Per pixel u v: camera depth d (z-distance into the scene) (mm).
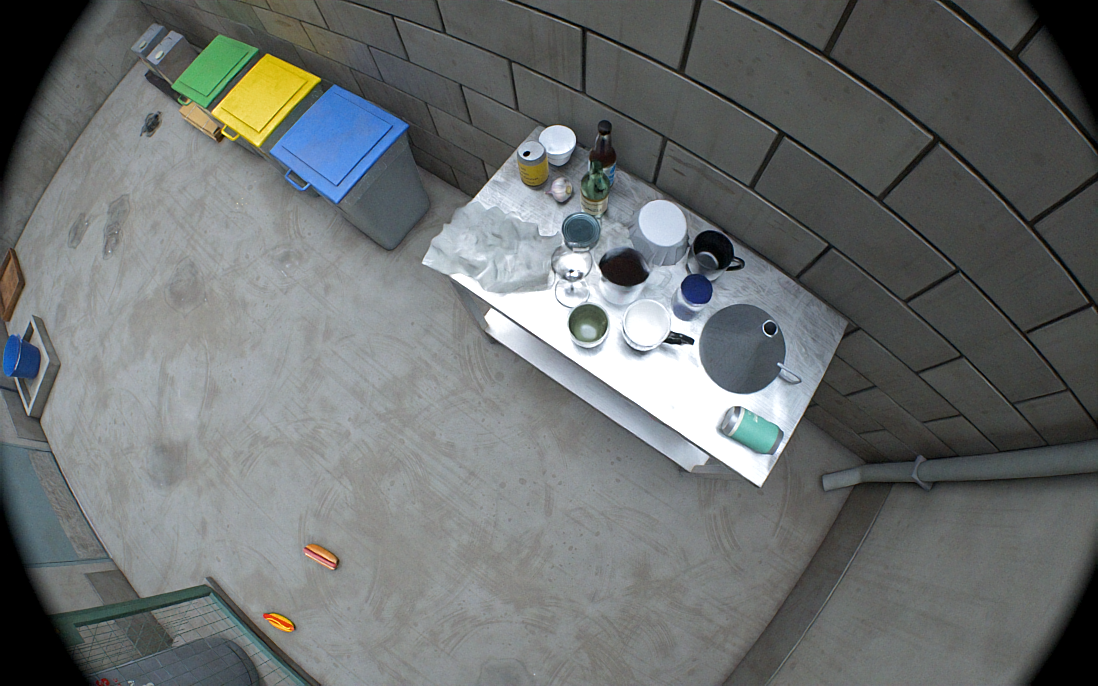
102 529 1763
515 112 1250
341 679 1629
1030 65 325
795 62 610
